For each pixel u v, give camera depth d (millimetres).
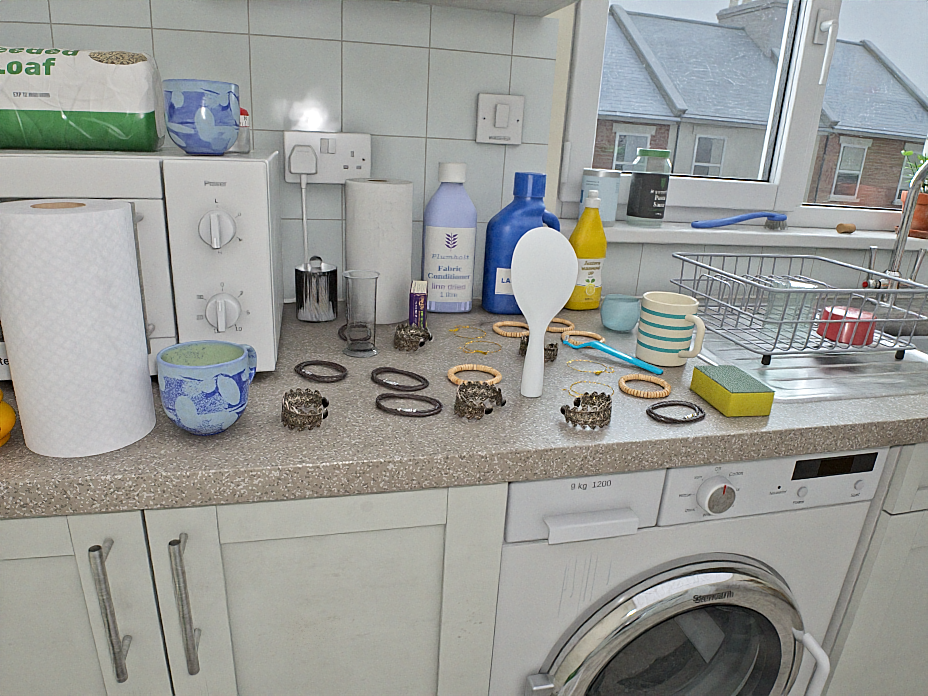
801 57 1307
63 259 520
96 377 564
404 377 818
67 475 547
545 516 764
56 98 728
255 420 675
